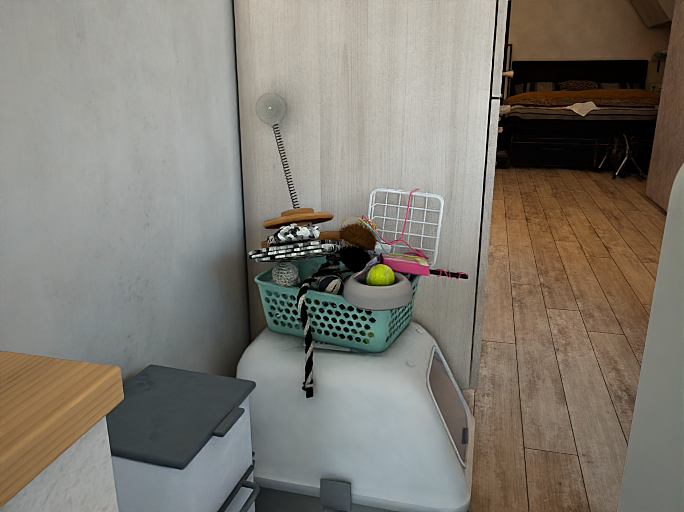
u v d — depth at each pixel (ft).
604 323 7.344
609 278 8.952
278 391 3.645
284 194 4.530
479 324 4.438
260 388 3.673
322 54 4.151
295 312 4.073
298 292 3.804
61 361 0.991
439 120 4.078
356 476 3.615
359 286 3.442
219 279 4.357
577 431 5.134
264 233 4.670
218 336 4.411
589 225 12.063
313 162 4.397
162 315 3.602
